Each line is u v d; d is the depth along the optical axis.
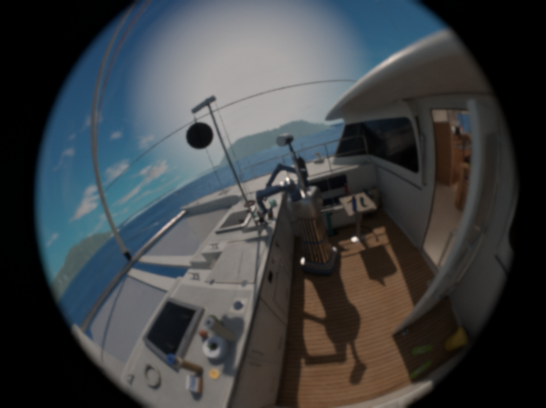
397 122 1.291
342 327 1.100
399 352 0.506
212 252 1.648
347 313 1.231
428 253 1.257
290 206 1.607
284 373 0.780
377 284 1.373
